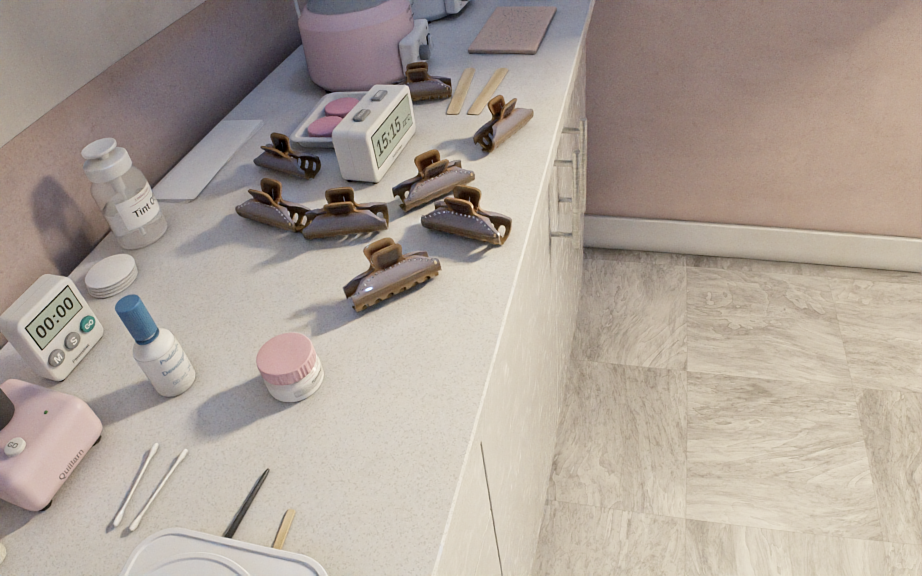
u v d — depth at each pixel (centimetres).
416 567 40.2
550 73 91.5
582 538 132.7
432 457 46.2
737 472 139.8
